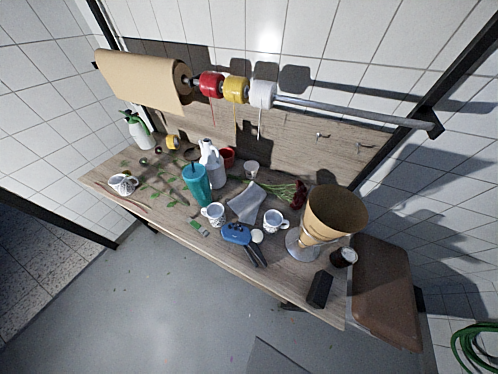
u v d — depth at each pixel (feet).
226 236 2.124
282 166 2.940
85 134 3.305
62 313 3.949
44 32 2.437
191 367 3.372
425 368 3.320
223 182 2.753
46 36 2.465
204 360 3.437
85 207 3.775
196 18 1.995
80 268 4.606
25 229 5.382
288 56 1.852
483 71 1.332
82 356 3.475
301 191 2.276
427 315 3.656
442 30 1.282
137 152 3.482
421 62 1.445
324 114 2.124
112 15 2.477
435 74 1.459
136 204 2.605
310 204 1.666
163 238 5.180
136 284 4.348
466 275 3.028
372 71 1.629
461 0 1.160
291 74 1.967
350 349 3.545
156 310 3.987
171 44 2.383
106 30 2.531
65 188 3.316
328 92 1.928
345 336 3.681
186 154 3.437
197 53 2.305
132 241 5.116
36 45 2.413
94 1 2.312
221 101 2.524
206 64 2.361
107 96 3.417
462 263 2.867
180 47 2.354
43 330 3.747
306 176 2.850
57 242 5.095
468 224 2.312
